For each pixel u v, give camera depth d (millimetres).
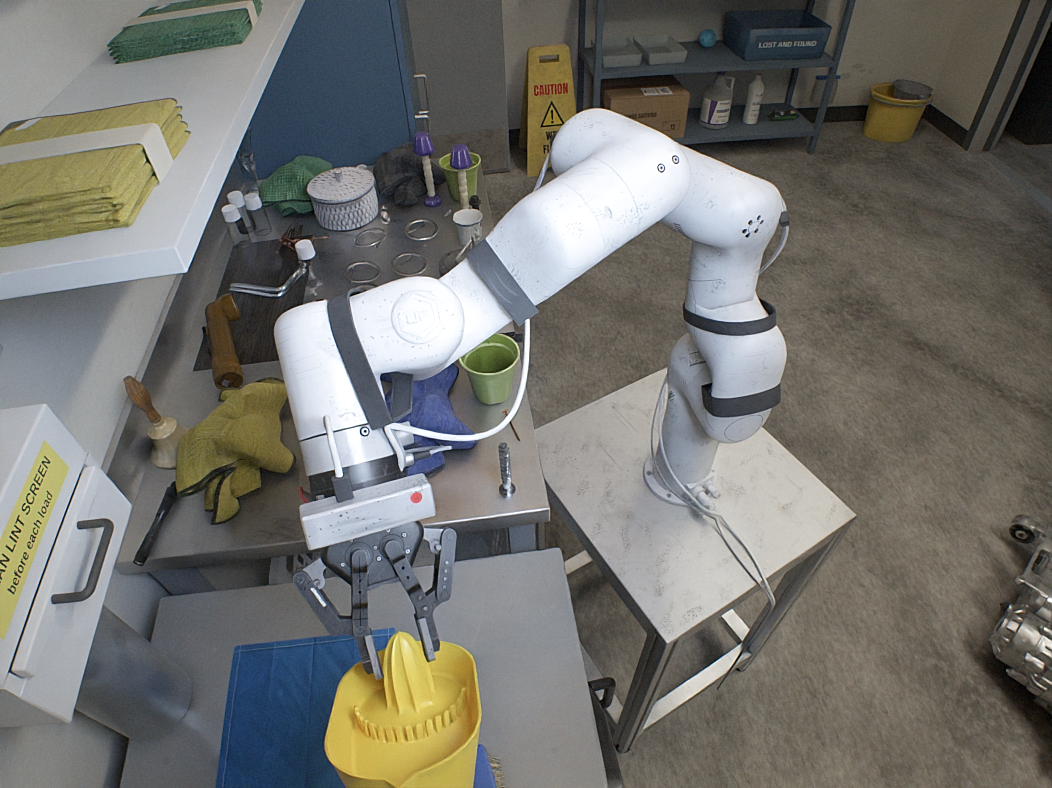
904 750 1385
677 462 990
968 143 3389
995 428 2029
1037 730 1380
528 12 3057
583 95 3381
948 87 3473
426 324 469
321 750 700
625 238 554
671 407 934
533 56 2996
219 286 1247
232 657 780
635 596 939
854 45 3350
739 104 3550
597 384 2252
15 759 596
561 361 2340
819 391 2182
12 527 446
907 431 2041
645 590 945
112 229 539
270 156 1545
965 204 3014
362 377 470
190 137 666
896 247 2766
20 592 444
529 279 566
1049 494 1837
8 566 435
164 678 690
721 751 1419
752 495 1051
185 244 533
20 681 427
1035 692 1363
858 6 3189
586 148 573
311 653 780
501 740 704
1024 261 2673
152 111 612
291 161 1455
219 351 1039
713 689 1519
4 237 530
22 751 608
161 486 910
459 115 3071
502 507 863
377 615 815
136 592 886
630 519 1031
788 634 1602
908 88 3446
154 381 994
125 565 831
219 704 740
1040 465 1914
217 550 833
